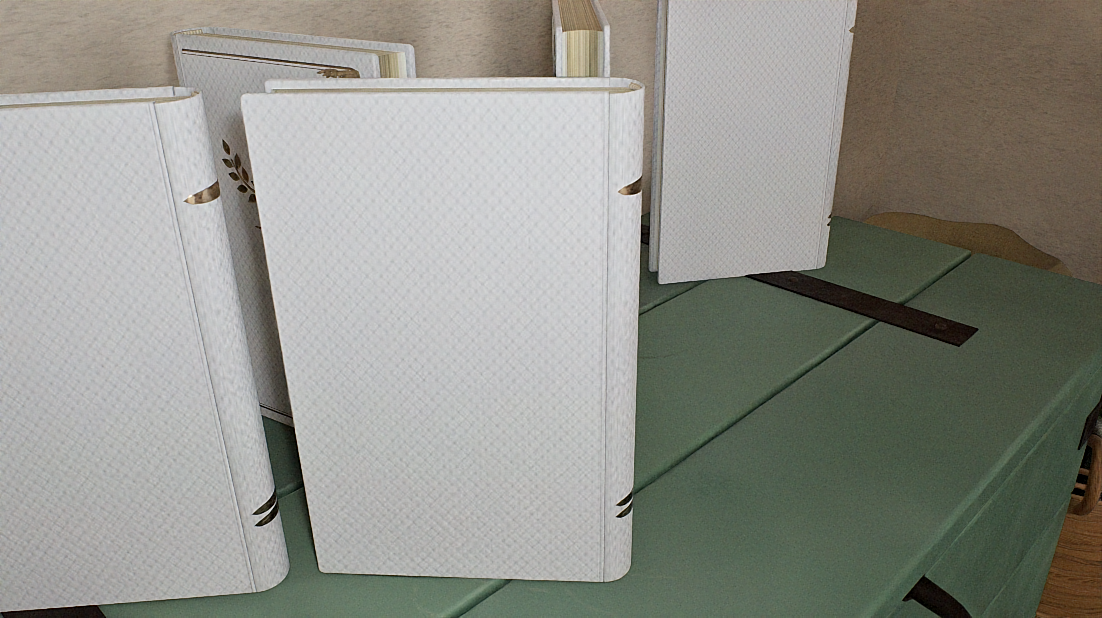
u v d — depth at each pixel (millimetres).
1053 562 920
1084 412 661
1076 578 916
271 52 410
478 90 326
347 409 367
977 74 1225
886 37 1242
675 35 604
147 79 554
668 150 639
